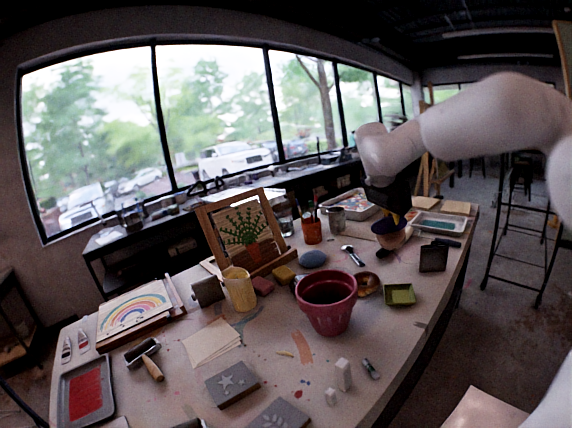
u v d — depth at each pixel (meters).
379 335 0.485
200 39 2.133
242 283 0.602
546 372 0.643
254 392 0.378
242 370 0.412
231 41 2.428
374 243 0.926
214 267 0.885
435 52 4.329
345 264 0.811
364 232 1.036
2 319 0.737
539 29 1.599
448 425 0.318
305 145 17.090
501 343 0.970
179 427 0.262
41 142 10.715
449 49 4.060
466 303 1.381
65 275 1.432
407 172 5.222
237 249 0.796
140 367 0.418
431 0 2.807
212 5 2.012
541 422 0.068
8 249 0.907
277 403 0.334
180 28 1.840
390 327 0.501
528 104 0.130
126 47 1.555
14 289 0.935
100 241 1.377
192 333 0.551
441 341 1.151
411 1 2.920
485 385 0.776
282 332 0.541
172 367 0.432
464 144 0.219
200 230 2.438
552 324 0.891
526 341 0.894
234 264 0.778
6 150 0.795
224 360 0.461
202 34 2.051
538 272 1.387
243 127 28.138
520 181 4.002
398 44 3.564
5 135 0.747
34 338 1.044
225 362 0.456
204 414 0.321
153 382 0.381
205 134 19.447
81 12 0.934
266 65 2.871
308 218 1.042
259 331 0.551
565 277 1.184
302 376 0.410
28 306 1.029
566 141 0.091
